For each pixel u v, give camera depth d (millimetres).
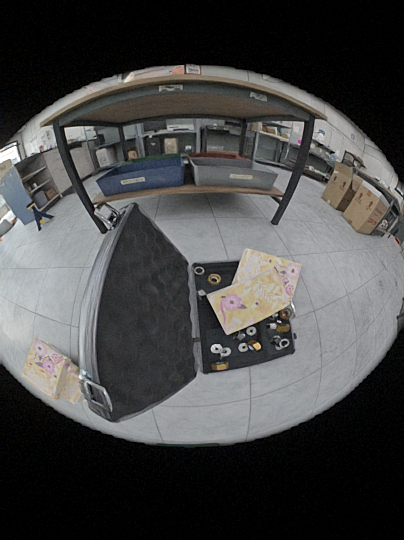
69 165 275
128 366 112
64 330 312
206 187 516
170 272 325
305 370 201
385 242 648
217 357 277
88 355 74
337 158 1329
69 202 1031
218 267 459
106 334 108
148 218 276
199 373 262
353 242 592
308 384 147
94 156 1595
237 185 521
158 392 111
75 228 694
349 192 663
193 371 228
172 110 374
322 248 550
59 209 960
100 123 303
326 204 973
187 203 785
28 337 225
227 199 822
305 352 254
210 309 376
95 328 95
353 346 175
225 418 115
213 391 213
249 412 122
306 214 764
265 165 1924
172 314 263
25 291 385
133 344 138
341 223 748
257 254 395
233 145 1849
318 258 508
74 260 527
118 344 116
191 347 274
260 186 519
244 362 253
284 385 182
